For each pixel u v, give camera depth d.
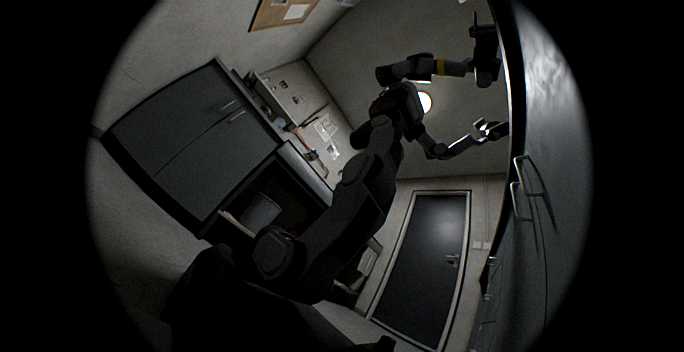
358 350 0.241
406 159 2.401
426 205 2.133
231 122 0.838
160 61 0.400
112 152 0.392
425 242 1.747
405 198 2.408
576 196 0.080
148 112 0.496
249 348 0.080
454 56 1.071
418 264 1.602
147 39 0.261
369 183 0.404
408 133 0.951
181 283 0.198
